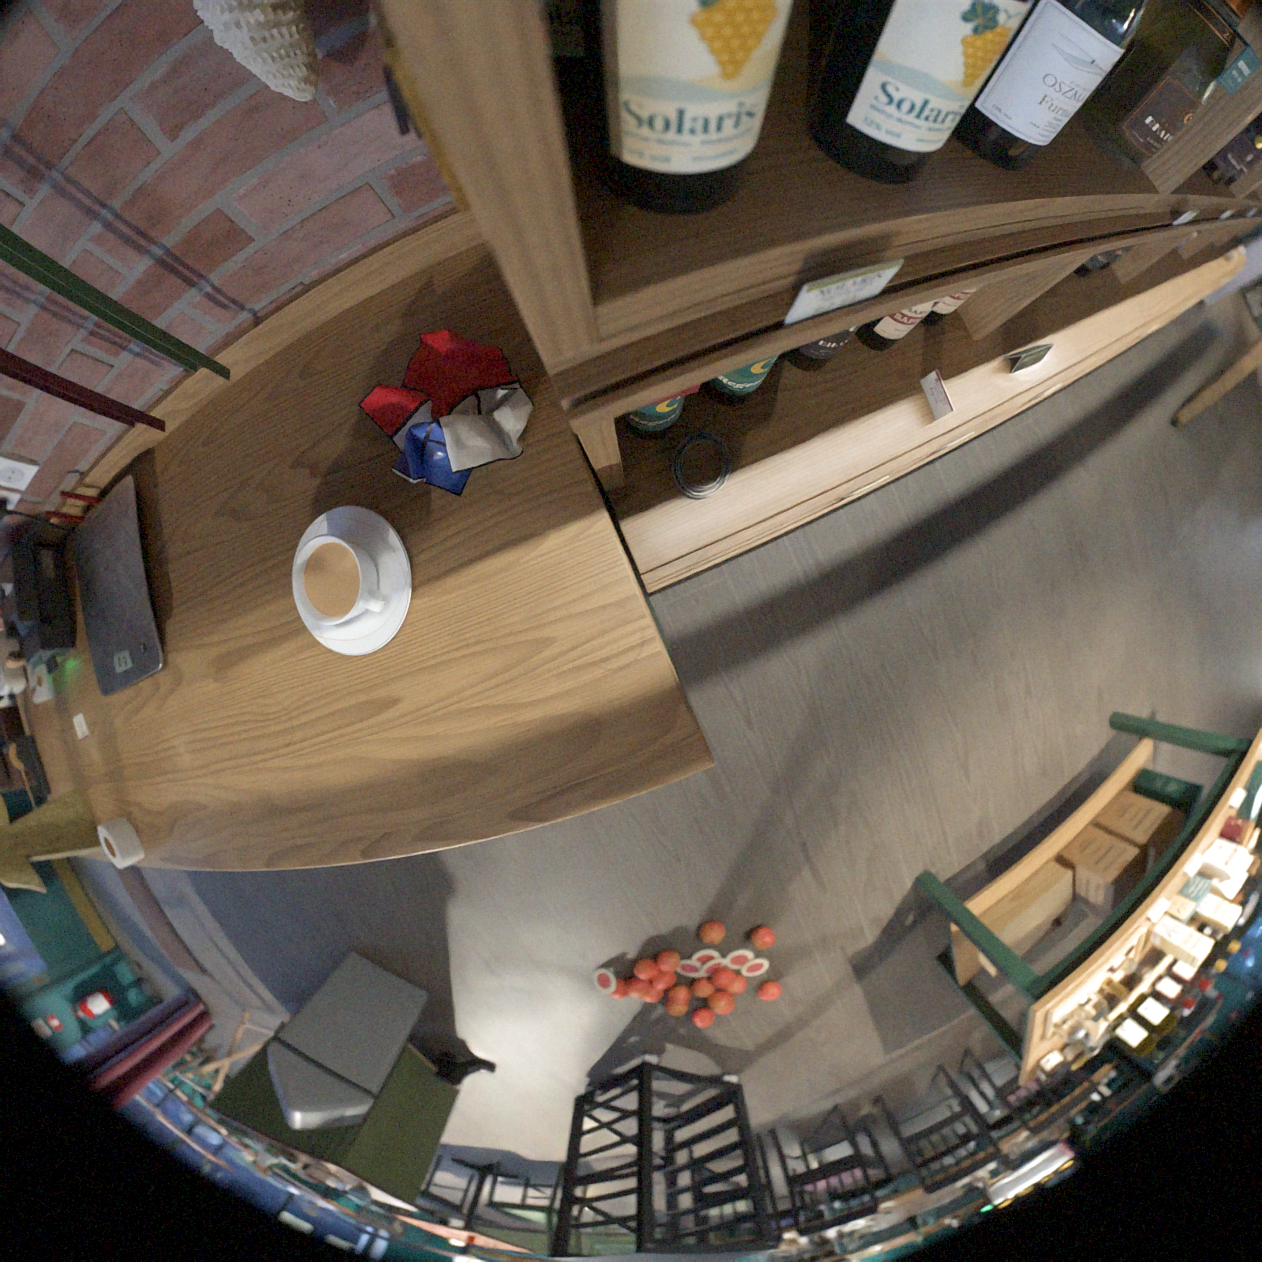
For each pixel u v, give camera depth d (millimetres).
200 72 148
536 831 1216
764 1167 602
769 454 593
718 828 1211
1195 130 123
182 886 1109
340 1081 482
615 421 602
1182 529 1299
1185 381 1409
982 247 234
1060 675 1241
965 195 196
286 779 405
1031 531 1320
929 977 1056
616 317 199
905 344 615
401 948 1127
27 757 339
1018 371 609
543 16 152
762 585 1316
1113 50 78
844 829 1197
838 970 1096
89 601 412
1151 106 132
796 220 191
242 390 473
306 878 1165
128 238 221
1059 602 1281
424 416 450
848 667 1276
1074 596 1281
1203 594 1245
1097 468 1348
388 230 420
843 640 1288
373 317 480
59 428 308
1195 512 1307
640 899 1175
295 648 428
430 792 406
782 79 208
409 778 408
